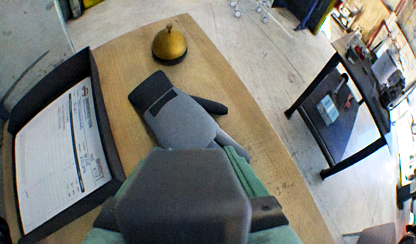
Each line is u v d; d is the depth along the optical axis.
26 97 0.177
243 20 2.201
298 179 0.286
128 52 0.332
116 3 1.929
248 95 0.343
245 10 2.369
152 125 0.256
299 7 2.706
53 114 0.228
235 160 0.136
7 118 0.628
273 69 1.856
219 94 0.329
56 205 0.169
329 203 1.280
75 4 1.508
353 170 1.522
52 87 0.230
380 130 0.682
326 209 1.248
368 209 1.323
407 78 2.157
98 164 0.221
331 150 1.294
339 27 4.007
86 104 0.255
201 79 0.336
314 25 2.598
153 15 1.882
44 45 0.782
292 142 1.480
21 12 0.388
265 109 1.570
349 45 0.784
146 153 0.254
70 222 0.171
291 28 2.516
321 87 1.651
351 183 1.434
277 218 0.054
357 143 1.744
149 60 0.332
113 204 0.058
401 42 1.994
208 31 1.906
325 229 0.249
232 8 2.305
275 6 2.780
